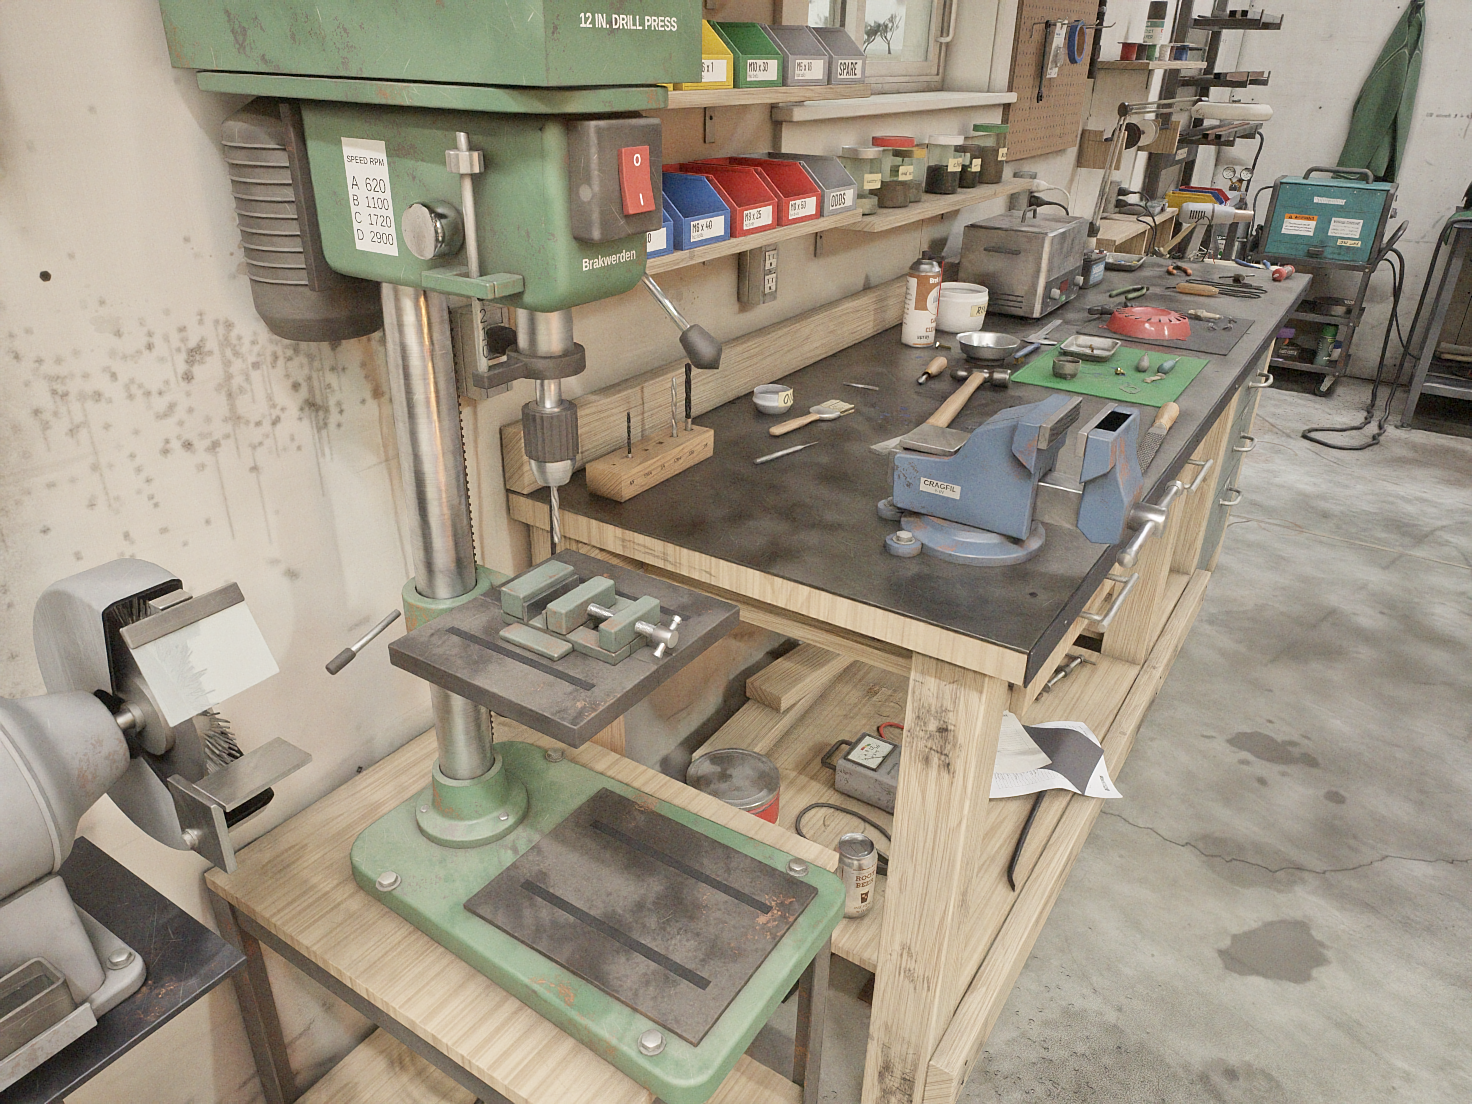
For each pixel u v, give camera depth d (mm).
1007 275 2247
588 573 1037
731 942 986
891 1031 1382
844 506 1338
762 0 1578
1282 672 2666
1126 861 2031
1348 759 2340
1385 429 4389
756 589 1193
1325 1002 1737
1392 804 2202
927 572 1173
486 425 1314
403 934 1041
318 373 1086
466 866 1080
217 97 924
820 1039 1284
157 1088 1149
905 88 2301
